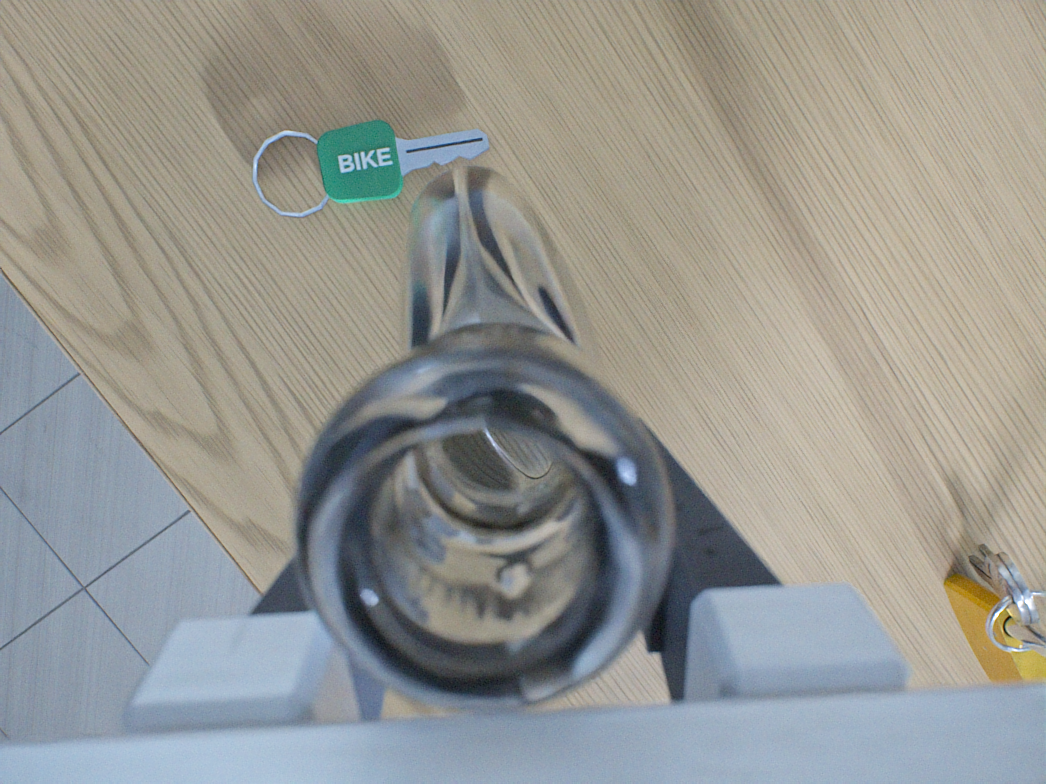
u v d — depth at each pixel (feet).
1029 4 0.668
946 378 0.712
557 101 0.675
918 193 0.689
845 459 0.722
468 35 0.666
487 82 0.672
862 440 0.720
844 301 0.702
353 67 0.669
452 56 0.669
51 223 0.684
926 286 0.701
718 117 0.678
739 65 0.672
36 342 3.782
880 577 0.738
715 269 0.696
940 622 0.745
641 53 0.670
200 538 3.927
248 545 0.726
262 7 0.661
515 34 0.667
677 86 0.674
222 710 0.175
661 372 0.709
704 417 0.715
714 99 0.676
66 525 3.909
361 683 0.239
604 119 0.677
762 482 0.724
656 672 0.749
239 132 0.675
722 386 0.711
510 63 0.670
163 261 0.690
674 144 0.681
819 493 0.726
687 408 0.713
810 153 0.683
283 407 0.709
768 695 0.175
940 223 0.693
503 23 0.665
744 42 0.670
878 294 0.701
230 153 0.678
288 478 0.718
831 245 0.695
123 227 0.685
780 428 0.717
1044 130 0.683
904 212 0.691
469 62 0.669
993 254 0.697
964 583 0.717
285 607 0.222
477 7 0.663
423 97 0.673
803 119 0.679
